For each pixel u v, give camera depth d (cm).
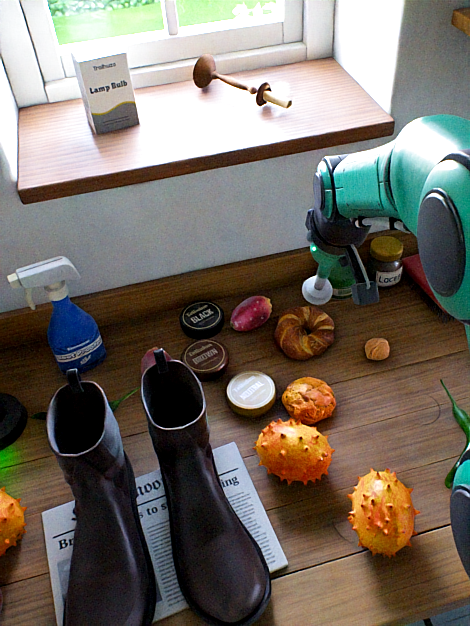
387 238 110.7
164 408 83.9
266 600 71.2
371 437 90.3
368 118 97.6
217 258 109.2
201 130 97.5
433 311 108.1
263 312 105.0
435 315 107.9
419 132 38.5
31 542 81.2
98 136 97.8
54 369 103.2
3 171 87.5
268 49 113.2
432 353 101.5
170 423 87.1
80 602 69.4
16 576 78.0
